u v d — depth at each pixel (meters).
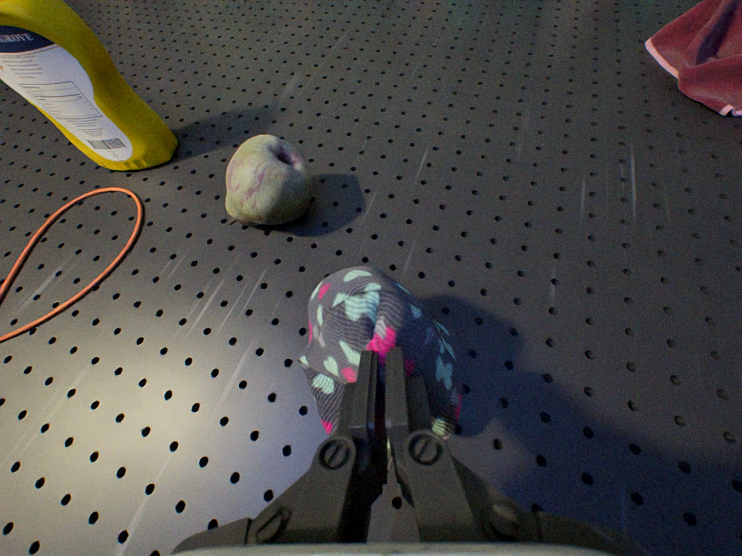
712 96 0.287
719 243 0.222
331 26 0.443
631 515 0.155
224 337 0.222
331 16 0.458
